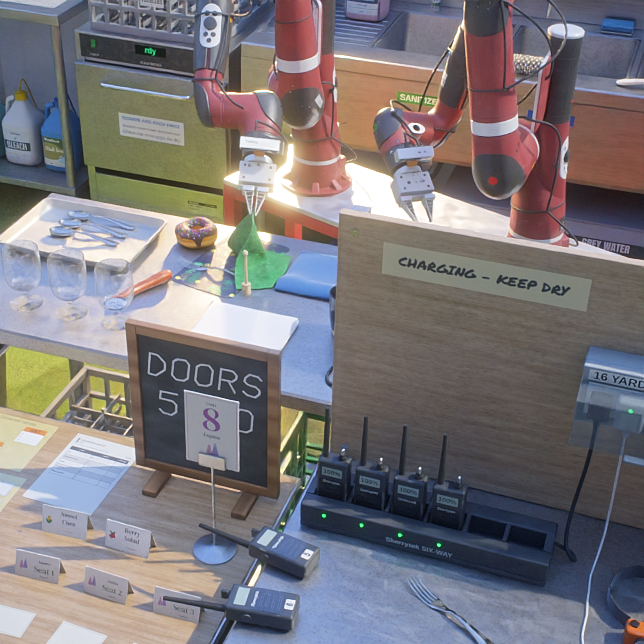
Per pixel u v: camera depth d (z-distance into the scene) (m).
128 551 2.132
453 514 1.954
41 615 2.005
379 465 1.961
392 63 3.839
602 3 4.162
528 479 2.070
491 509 2.005
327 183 3.293
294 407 2.301
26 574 2.077
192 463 2.272
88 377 3.215
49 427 2.436
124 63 4.186
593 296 1.840
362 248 1.933
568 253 1.815
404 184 2.706
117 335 2.448
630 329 1.849
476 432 2.054
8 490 2.268
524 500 2.101
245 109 2.711
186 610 1.994
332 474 1.997
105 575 2.027
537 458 2.040
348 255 1.949
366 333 2.020
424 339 1.987
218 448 2.008
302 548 1.934
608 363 1.842
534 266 1.846
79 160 4.672
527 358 1.939
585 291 1.839
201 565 2.110
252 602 1.832
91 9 4.157
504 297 1.893
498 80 2.544
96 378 3.839
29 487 2.278
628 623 1.818
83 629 1.979
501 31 2.502
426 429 2.087
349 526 1.995
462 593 1.907
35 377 3.837
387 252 1.920
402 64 3.831
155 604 2.010
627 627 1.811
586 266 1.816
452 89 2.767
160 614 2.011
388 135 2.755
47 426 2.438
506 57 2.512
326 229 3.188
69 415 3.150
